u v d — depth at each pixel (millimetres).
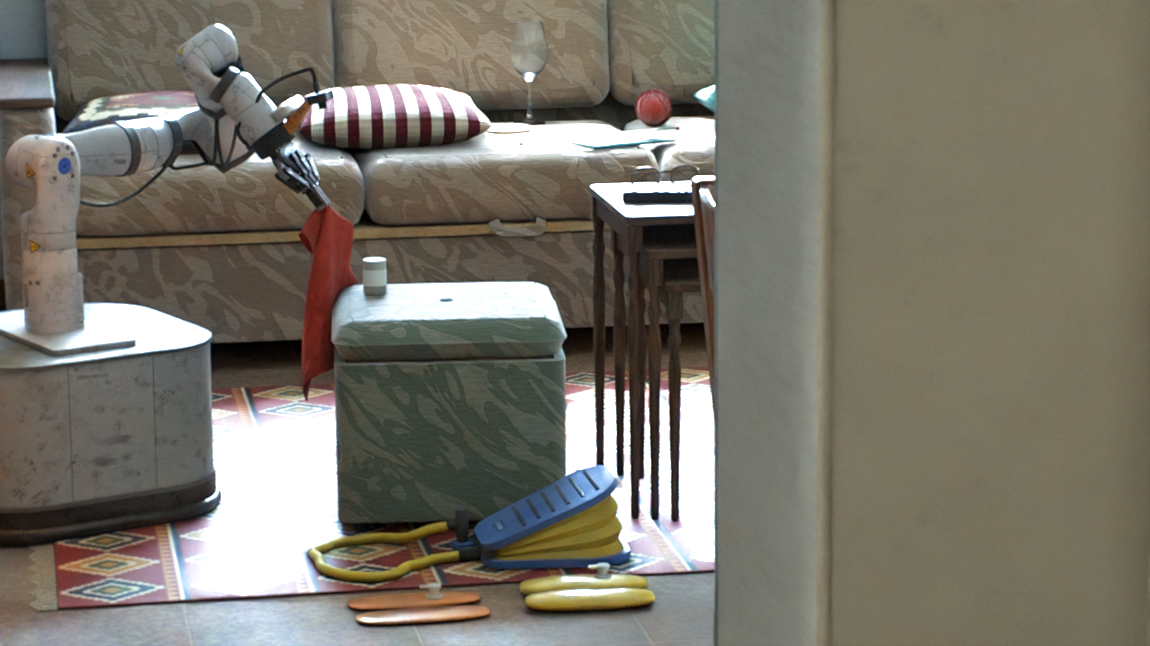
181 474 5382
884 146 2278
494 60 7108
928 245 2298
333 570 5034
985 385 2326
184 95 6699
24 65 6935
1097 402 2343
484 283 5555
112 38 6966
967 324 2314
